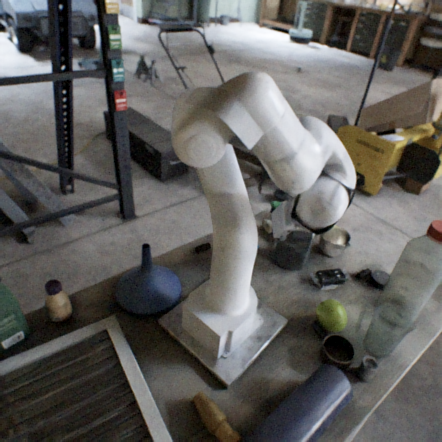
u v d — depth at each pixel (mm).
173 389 644
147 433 567
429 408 1466
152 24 8168
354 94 5137
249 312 691
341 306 757
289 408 568
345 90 5264
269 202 2613
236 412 621
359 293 880
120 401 600
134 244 2107
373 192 2664
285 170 503
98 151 3004
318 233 608
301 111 4318
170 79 4885
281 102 459
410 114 2572
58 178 2608
